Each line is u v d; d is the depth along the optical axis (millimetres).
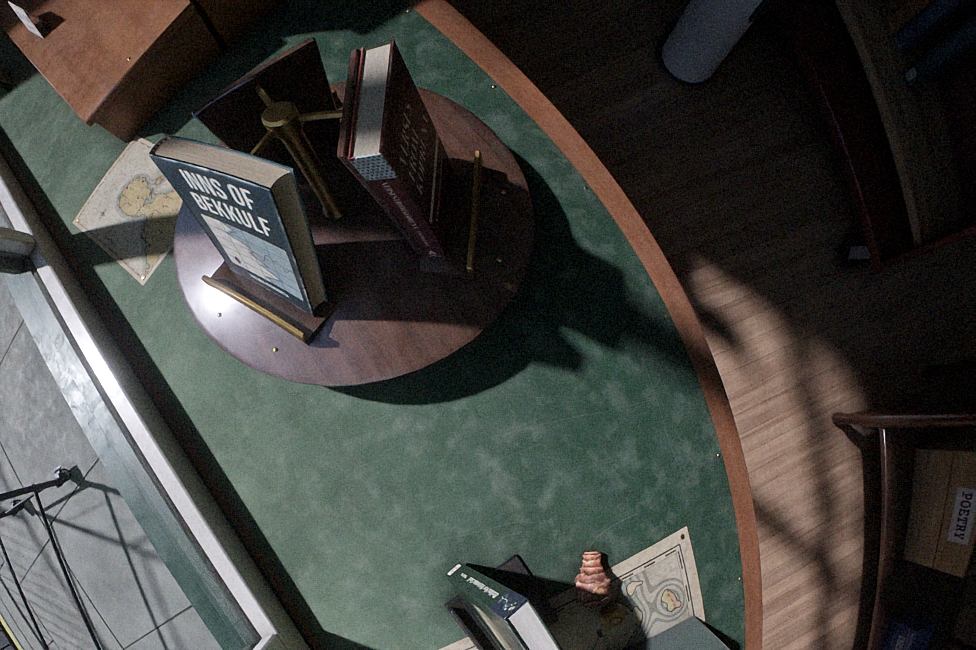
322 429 510
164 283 467
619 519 418
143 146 335
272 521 598
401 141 152
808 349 362
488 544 503
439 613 573
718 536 357
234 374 510
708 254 408
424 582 560
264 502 588
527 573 493
